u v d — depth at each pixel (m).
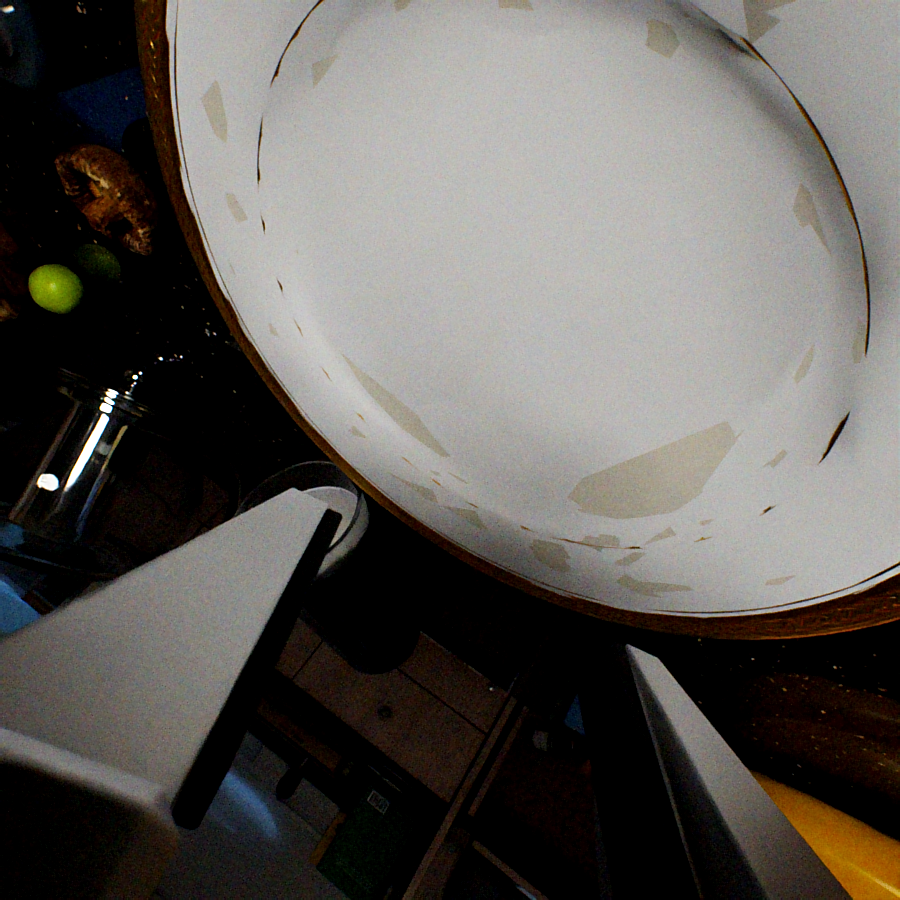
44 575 1.739
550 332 0.169
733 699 0.261
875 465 0.131
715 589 0.188
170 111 0.180
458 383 0.209
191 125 0.180
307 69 0.154
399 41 0.136
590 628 0.291
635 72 0.114
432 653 1.453
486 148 0.142
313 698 1.359
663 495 0.187
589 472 0.201
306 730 1.472
